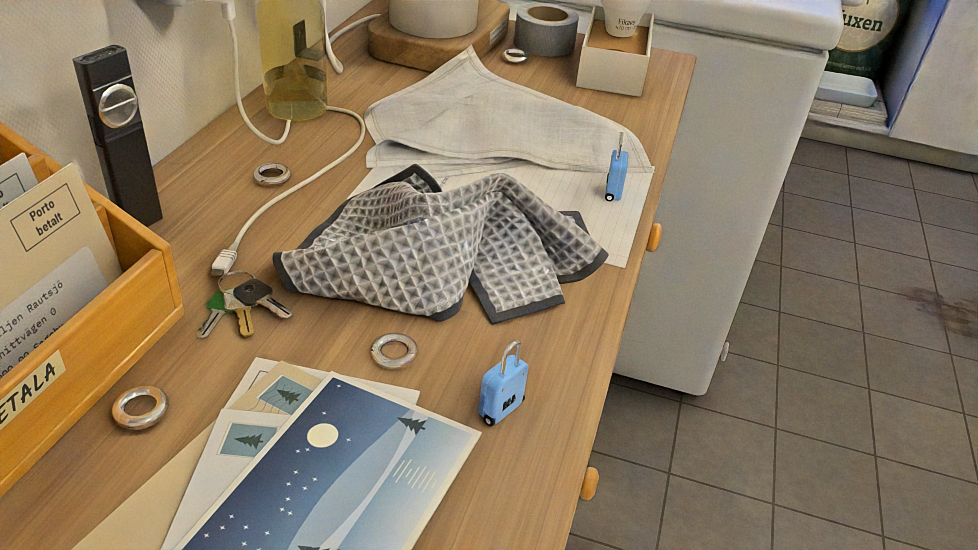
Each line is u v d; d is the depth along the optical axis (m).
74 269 0.467
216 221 0.624
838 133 2.662
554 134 0.766
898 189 2.476
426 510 0.421
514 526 0.428
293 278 0.547
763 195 1.344
